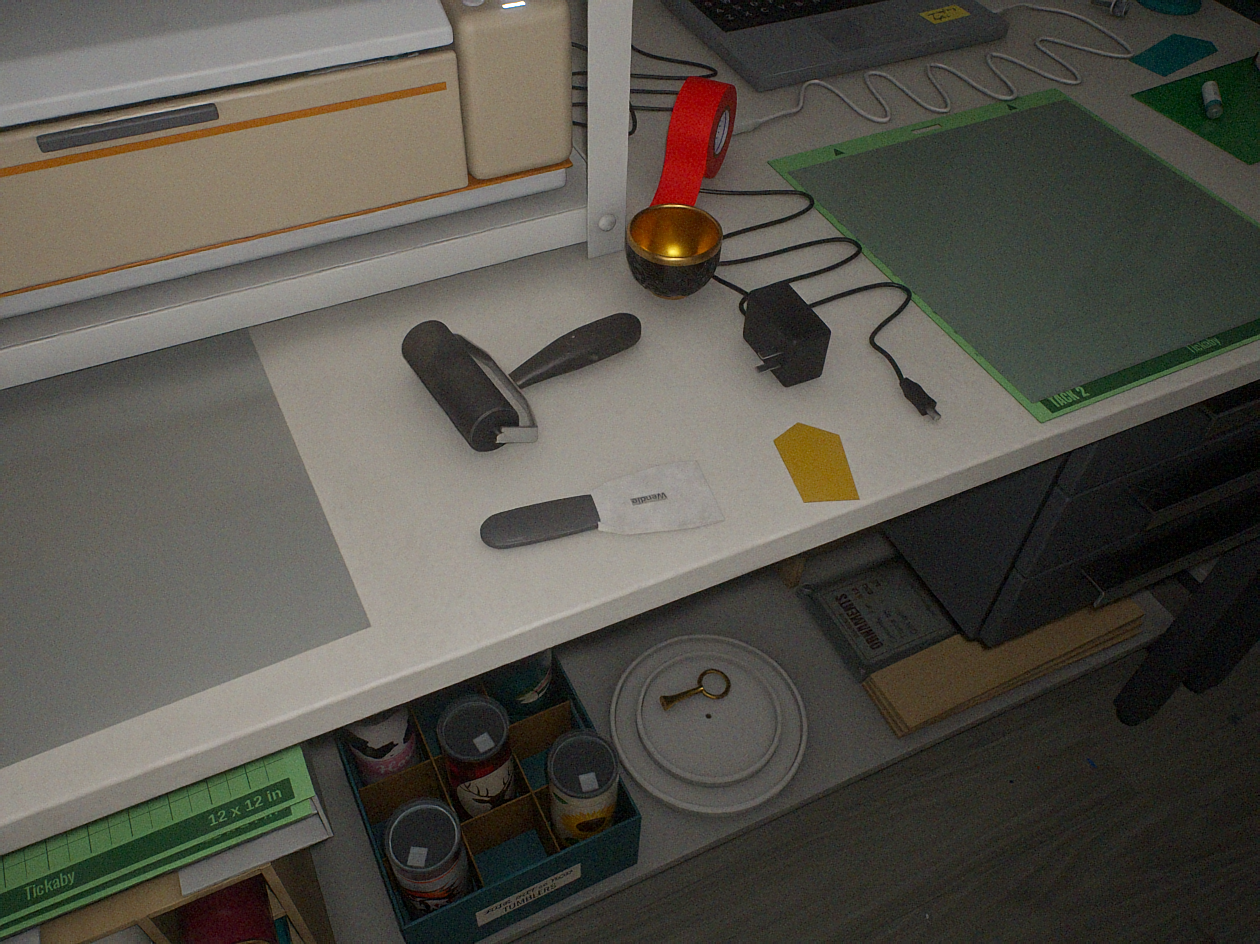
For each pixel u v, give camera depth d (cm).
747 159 91.7
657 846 121.6
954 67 104.1
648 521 63.3
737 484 66.0
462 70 68.3
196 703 54.7
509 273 79.9
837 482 66.3
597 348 71.8
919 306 78.4
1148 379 73.5
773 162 91.2
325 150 67.3
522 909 113.3
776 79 99.3
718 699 132.5
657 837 122.3
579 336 71.9
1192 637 138.0
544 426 69.0
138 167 62.9
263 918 82.7
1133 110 99.2
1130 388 72.9
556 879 111.7
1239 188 90.6
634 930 134.5
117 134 60.4
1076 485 84.8
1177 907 138.3
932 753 152.3
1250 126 97.5
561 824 110.2
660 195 86.2
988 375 73.5
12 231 62.3
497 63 68.4
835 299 78.6
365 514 63.6
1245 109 99.6
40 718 53.9
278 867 85.0
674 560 61.9
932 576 107.8
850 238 83.4
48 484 64.5
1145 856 142.8
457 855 100.6
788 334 69.3
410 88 66.9
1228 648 150.3
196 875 79.9
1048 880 140.3
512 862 119.4
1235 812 147.5
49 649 56.7
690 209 77.8
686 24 108.0
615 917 135.6
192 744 53.2
